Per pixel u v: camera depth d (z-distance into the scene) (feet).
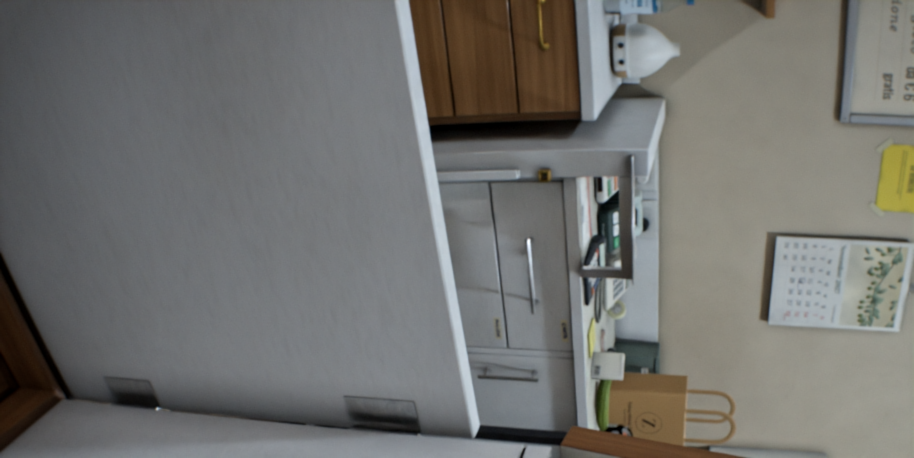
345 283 1.792
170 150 1.667
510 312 5.592
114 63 1.545
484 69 4.707
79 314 2.133
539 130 5.228
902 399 7.131
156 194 1.761
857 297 6.594
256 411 2.186
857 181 6.037
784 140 6.018
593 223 5.671
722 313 7.136
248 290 1.887
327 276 1.792
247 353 2.037
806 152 6.023
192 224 1.794
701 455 1.814
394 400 1.997
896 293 6.460
